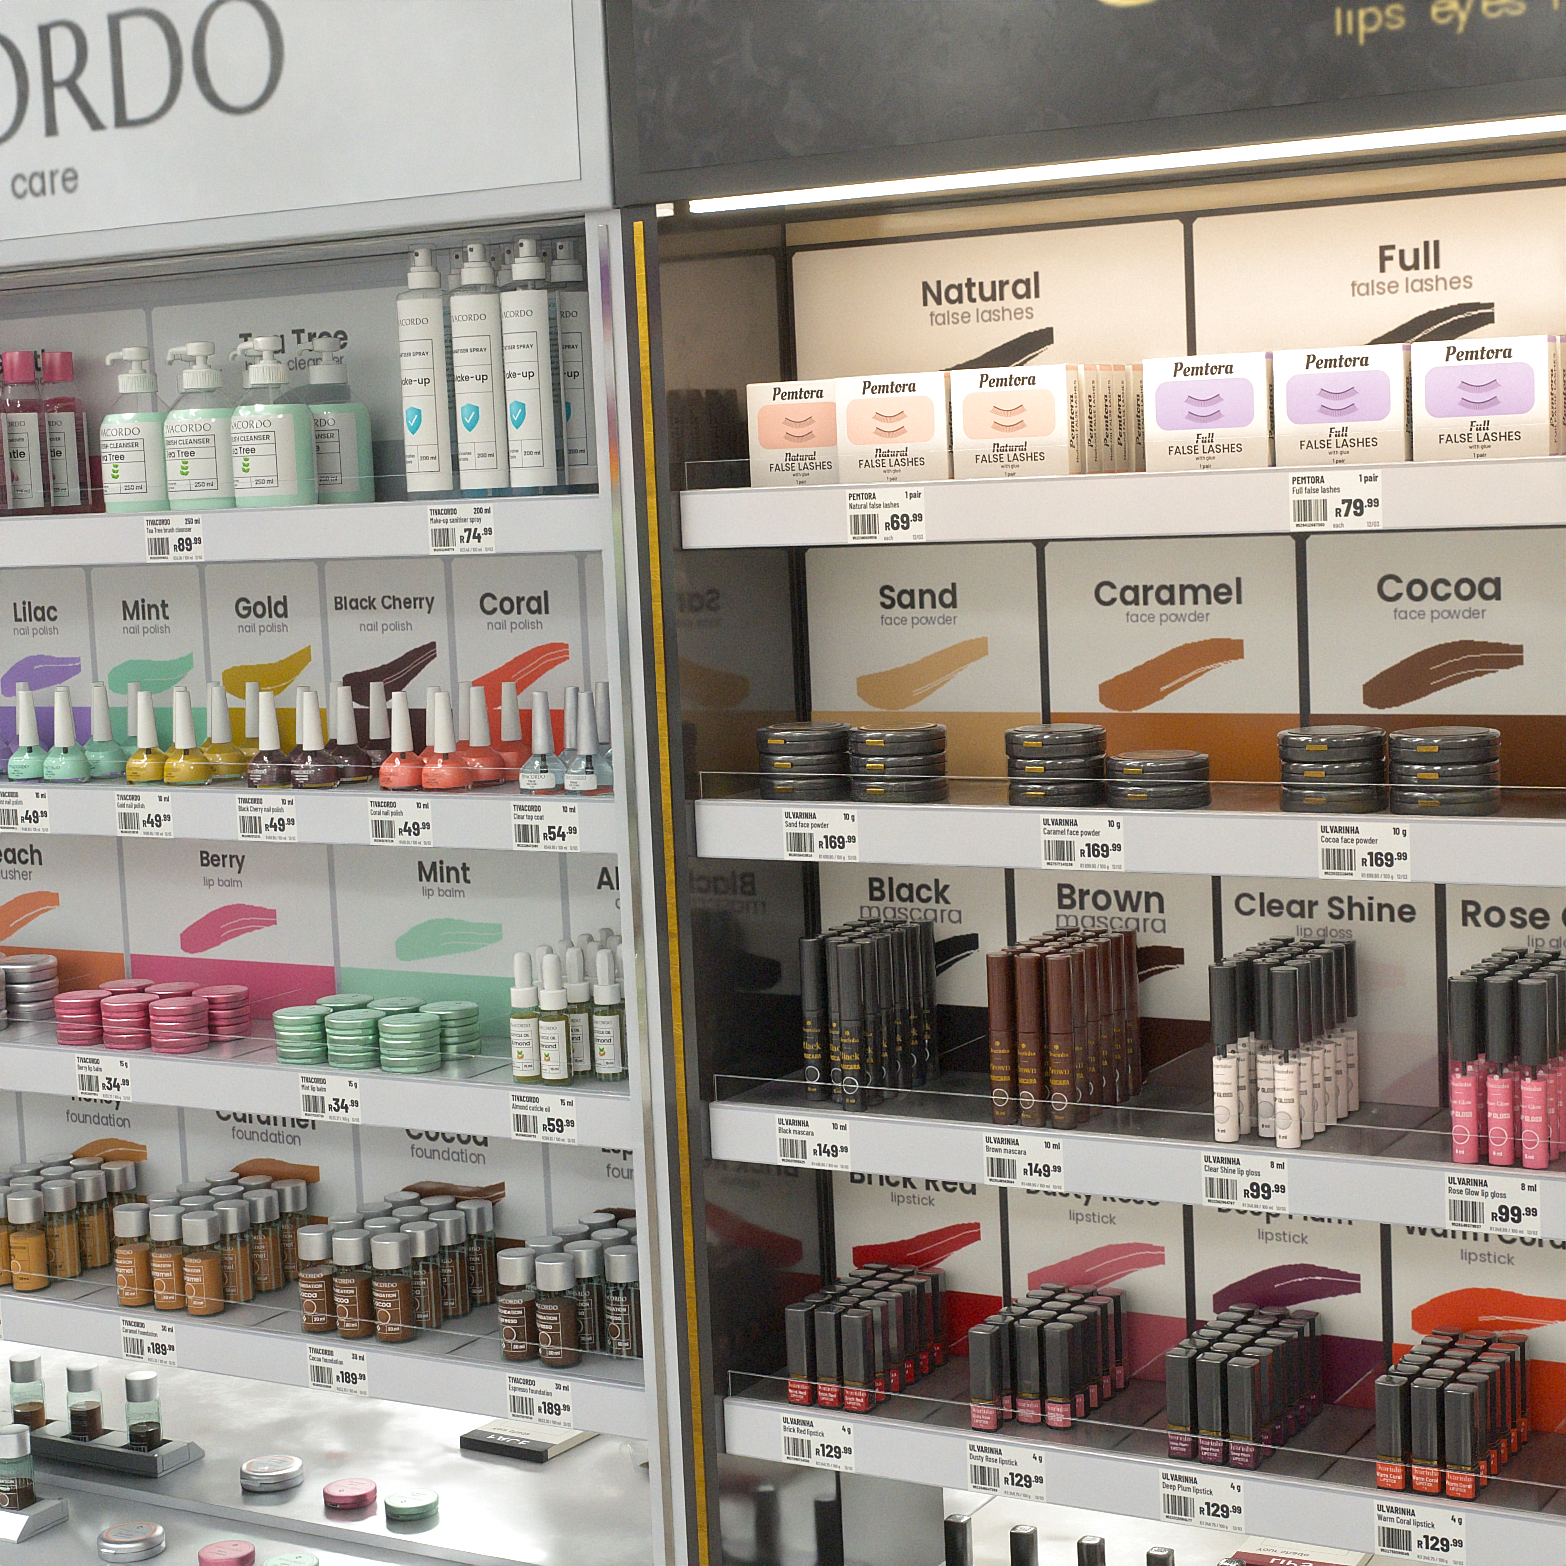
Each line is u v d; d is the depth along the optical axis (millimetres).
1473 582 1952
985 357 2114
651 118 2018
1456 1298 2016
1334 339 1981
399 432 2387
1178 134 1828
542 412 2143
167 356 2342
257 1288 2479
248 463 2278
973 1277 2207
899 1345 2137
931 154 1915
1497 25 1719
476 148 2095
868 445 2001
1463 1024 1836
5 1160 2713
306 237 2186
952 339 2126
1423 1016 2004
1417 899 1997
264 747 2317
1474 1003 1836
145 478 2349
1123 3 1835
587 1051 2225
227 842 2531
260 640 2487
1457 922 1985
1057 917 2137
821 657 2211
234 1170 2571
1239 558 2034
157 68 2234
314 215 2176
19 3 2297
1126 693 2088
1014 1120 2012
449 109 2103
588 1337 2265
